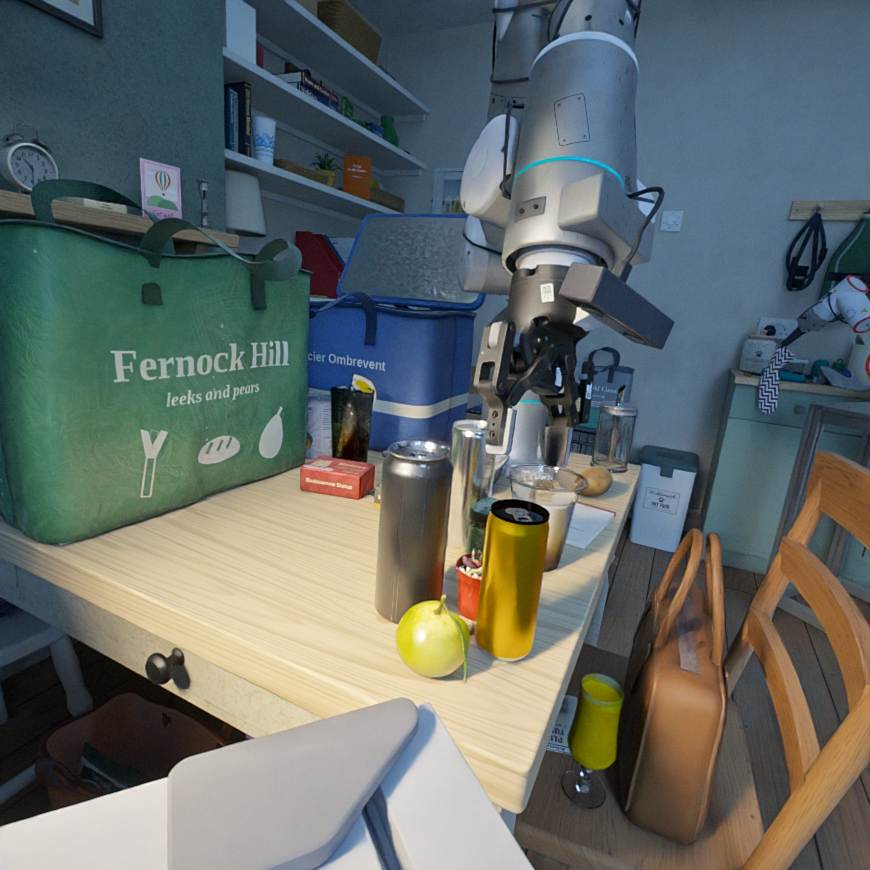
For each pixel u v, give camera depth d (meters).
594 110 0.430
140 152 1.454
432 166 2.946
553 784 0.684
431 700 0.406
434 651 0.406
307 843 0.181
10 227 0.512
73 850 0.182
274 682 0.447
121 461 0.620
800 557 0.744
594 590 0.588
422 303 1.221
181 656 0.560
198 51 1.555
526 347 0.431
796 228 2.278
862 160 2.142
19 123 1.126
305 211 2.576
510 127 0.507
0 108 1.161
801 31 2.151
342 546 0.641
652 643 0.679
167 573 0.552
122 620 0.603
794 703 0.620
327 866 0.184
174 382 0.665
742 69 2.258
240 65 1.755
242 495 0.772
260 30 2.096
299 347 0.855
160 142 1.500
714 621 0.626
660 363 2.616
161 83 1.473
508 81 0.759
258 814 0.189
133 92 1.409
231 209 1.873
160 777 1.063
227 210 1.868
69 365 0.552
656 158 2.460
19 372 0.537
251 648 0.452
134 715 1.046
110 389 0.596
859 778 1.280
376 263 1.305
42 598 0.677
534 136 0.448
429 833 0.198
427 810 0.207
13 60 1.167
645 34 2.389
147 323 0.619
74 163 1.312
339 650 0.454
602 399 2.579
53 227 0.520
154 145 1.486
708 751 0.580
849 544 2.076
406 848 0.192
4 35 1.145
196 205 1.640
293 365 0.851
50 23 1.216
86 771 0.916
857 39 2.081
